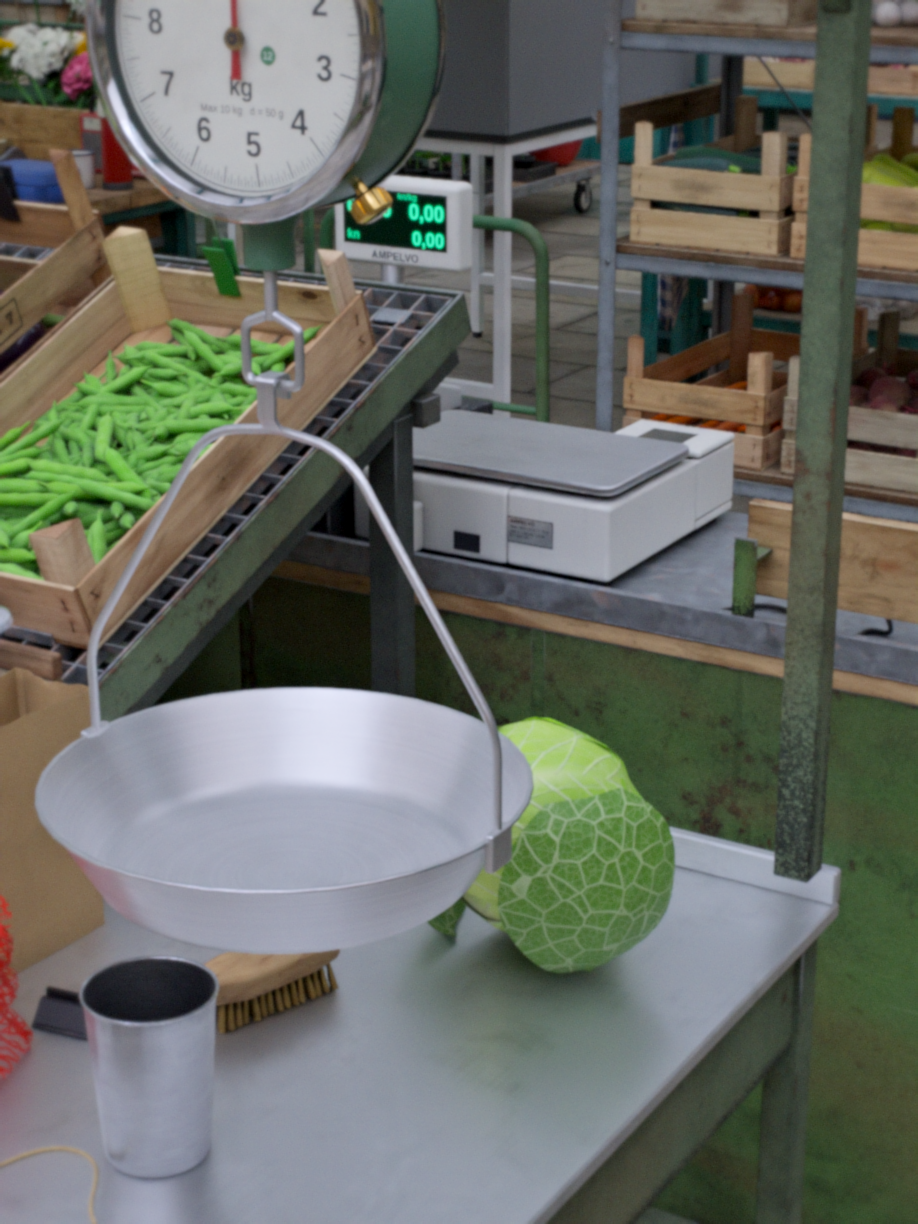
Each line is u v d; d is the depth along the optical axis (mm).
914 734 2249
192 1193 1425
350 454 2208
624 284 8396
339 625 2591
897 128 4316
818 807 1757
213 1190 1428
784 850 1768
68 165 2316
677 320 6632
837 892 1796
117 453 2131
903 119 4313
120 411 2250
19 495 2105
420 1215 1402
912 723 2247
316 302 2284
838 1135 2441
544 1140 1481
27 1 10504
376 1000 1655
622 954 1721
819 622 1692
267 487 2204
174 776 1495
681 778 2409
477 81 5740
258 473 2144
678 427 2734
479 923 1769
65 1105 1522
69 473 2125
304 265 7986
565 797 1644
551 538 2497
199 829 1471
